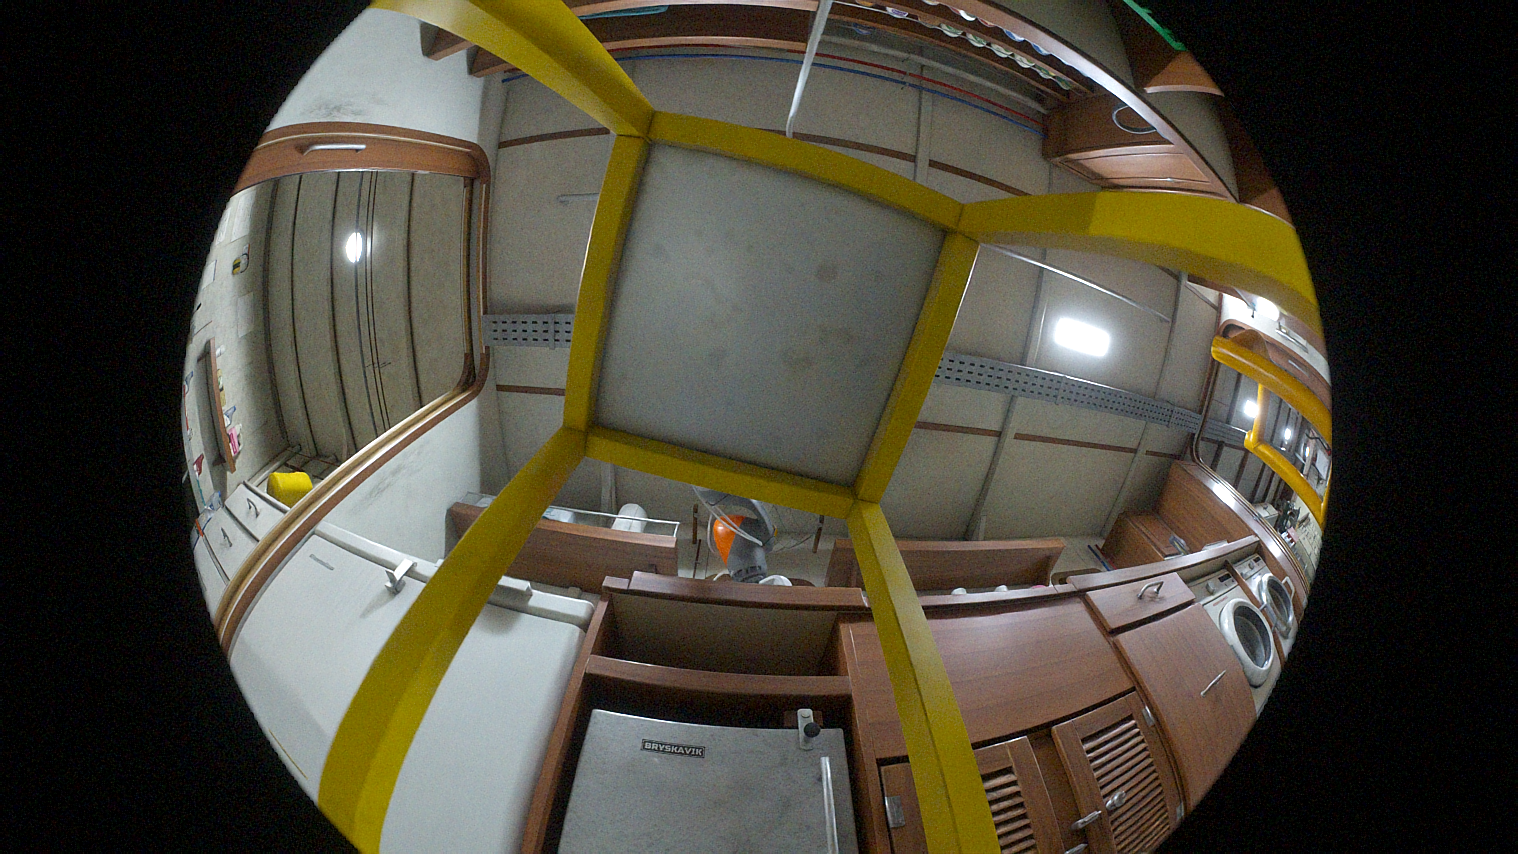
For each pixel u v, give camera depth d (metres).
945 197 0.339
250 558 0.385
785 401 0.458
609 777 0.411
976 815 0.149
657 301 0.413
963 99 1.175
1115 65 0.285
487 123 1.100
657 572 1.412
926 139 1.245
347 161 0.541
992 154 1.268
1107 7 0.199
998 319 1.558
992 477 1.809
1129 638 0.585
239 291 0.922
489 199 1.310
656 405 0.459
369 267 1.388
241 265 0.851
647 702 0.587
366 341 1.548
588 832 0.324
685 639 0.769
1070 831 0.265
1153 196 0.117
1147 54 0.201
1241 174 0.255
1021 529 2.012
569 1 0.592
